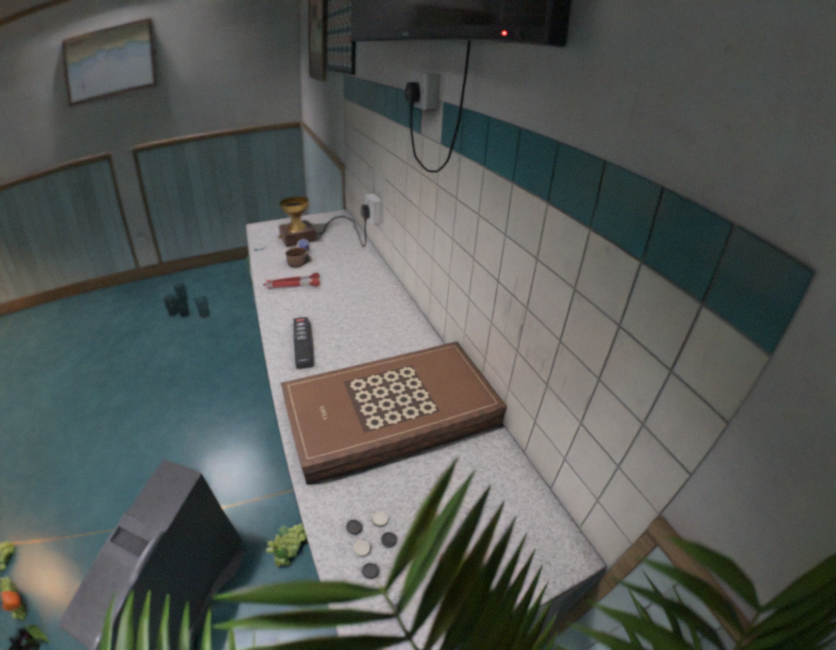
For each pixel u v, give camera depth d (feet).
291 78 8.299
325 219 5.865
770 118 0.976
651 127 1.417
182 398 6.318
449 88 2.745
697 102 1.201
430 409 2.871
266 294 4.227
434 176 3.251
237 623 0.855
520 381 2.707
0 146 5.775
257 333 7.845
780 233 1.056
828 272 0.927
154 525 3.068
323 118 6.795
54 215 7.313
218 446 5.655
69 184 7.167
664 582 1.709
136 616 2.550
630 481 1.901
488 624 1.235
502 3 1.643
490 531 1.301
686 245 1.402
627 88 1.460
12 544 3.540
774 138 0.986
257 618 0.879
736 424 1.325
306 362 3.351
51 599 3.226
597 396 2.042
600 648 2.260
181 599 3.224
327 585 0.961
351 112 5.072
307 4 6.694
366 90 4.361
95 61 6.052
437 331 3.858
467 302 3.185
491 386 3.088
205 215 9.185
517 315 2.591
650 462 1.757
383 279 4.587
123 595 2.455
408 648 1.759
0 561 3.196
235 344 7.534
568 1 1.399
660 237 1.506
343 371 3.118
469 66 2.449
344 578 2.045
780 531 1.146
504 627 1.269
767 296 1.135
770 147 1.009
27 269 7.525
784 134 0.950
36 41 5.058
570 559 2.190
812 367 1.021
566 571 2.129
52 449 5.024
